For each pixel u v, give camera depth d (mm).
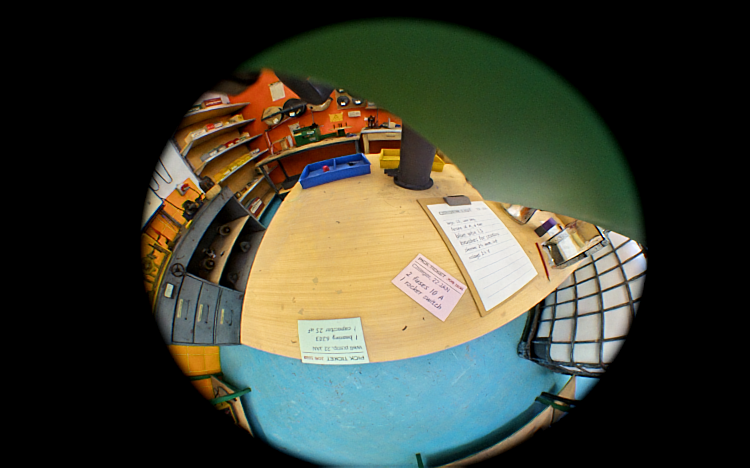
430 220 272
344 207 289
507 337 697
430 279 195
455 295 180
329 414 320
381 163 403
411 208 291
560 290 567
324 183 362
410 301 178
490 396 387
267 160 982
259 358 485
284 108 664
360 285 189
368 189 334
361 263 210
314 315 156
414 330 153
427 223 266
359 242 234
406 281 193
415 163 276
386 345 140
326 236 240
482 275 196
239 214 830
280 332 131
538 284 183
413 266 208
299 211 284
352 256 217
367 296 180
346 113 1093
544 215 346
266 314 142
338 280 191
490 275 196
